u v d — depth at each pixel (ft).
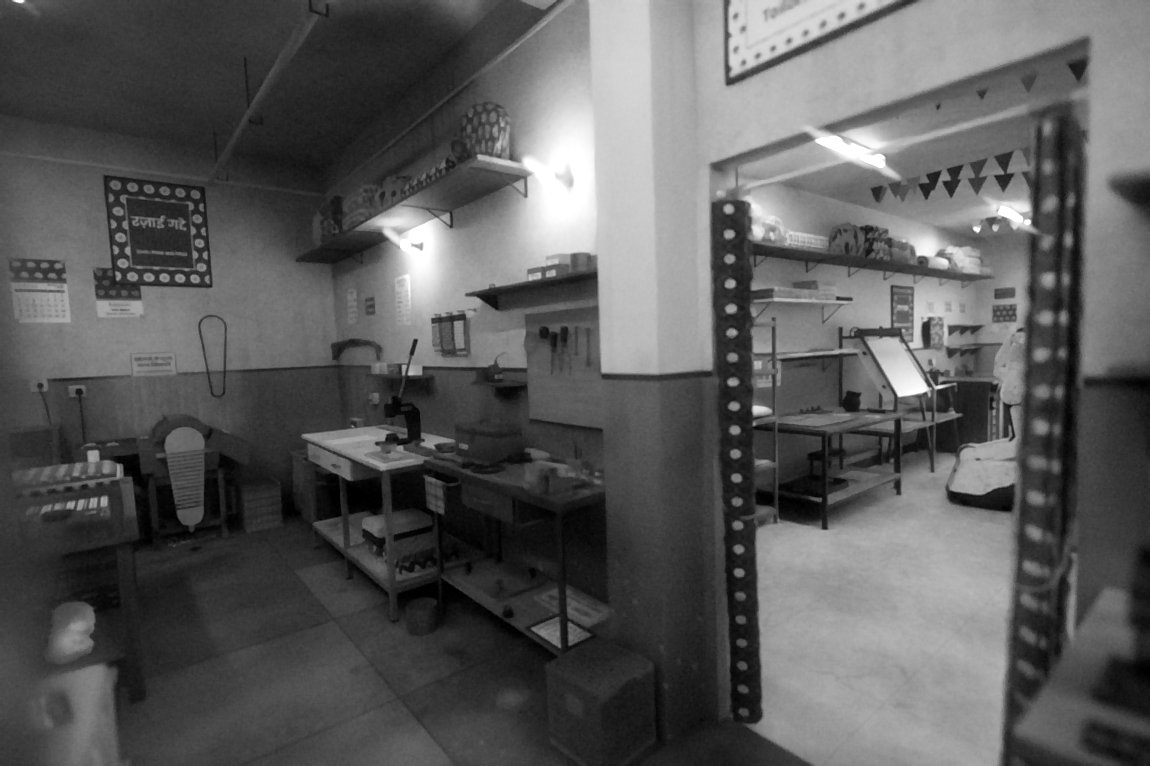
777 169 14.519
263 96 10.093
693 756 6.407
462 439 9.867
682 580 6.696
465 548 11.490
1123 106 3.833
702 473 6.865
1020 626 4.567
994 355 26.091
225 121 13.890
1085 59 8.128
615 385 6.863
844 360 18.650
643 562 6.710
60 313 13.826
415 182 10.563
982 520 14.018
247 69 11.415
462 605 10.389
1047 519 4.325
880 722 6.858
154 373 15.034
